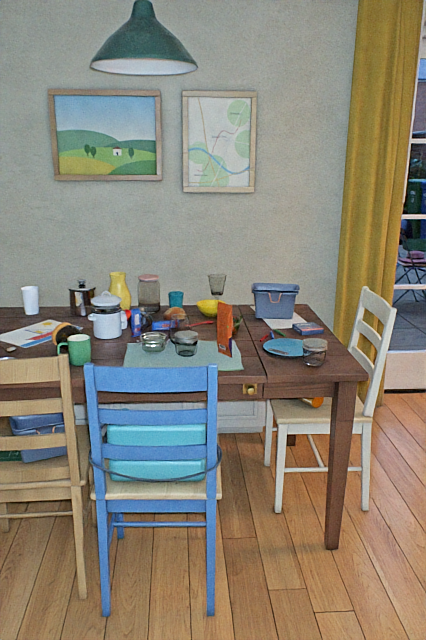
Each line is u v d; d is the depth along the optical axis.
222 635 1.723
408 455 2.758
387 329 2.082
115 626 1.753
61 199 2.880
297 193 2.947
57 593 1.883
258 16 2.679
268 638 1.713
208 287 3.072
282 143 2.865
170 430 1.677
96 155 2.813
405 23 2.615
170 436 1.681
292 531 2.199
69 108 2.739
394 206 2.863
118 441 1.685
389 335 2.089
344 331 3.096
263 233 3.001
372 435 2.953
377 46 2.653
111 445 1.617
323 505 2.362
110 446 1.614
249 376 1.815
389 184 2.818
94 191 2.878
